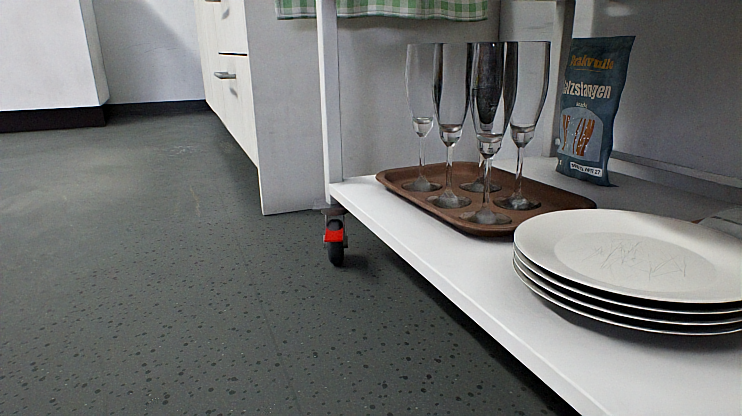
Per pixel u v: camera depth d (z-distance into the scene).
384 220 0.610
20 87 2.138
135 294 0.721
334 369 0.545
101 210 1.106
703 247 0.426
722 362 0.329
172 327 0.633
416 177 0.785
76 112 2.296
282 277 0.766
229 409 0.487
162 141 1.935
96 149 1.800
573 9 0.853
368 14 0.946
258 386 0.520
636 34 0.804
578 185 0.745
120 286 0.746
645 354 0.339
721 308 0.331
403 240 0.546
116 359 0.570
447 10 1.006
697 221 0.532
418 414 0.476
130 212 1.089
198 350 0.584
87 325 0.642
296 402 0.495
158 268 0.806
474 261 0.490
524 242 0.428
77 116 2.303
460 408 0.483
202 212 1.080
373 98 1.063
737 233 0.457
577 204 0.615
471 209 0.633
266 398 0.502
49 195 1.230
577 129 0.750
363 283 0.742
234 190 1.244
